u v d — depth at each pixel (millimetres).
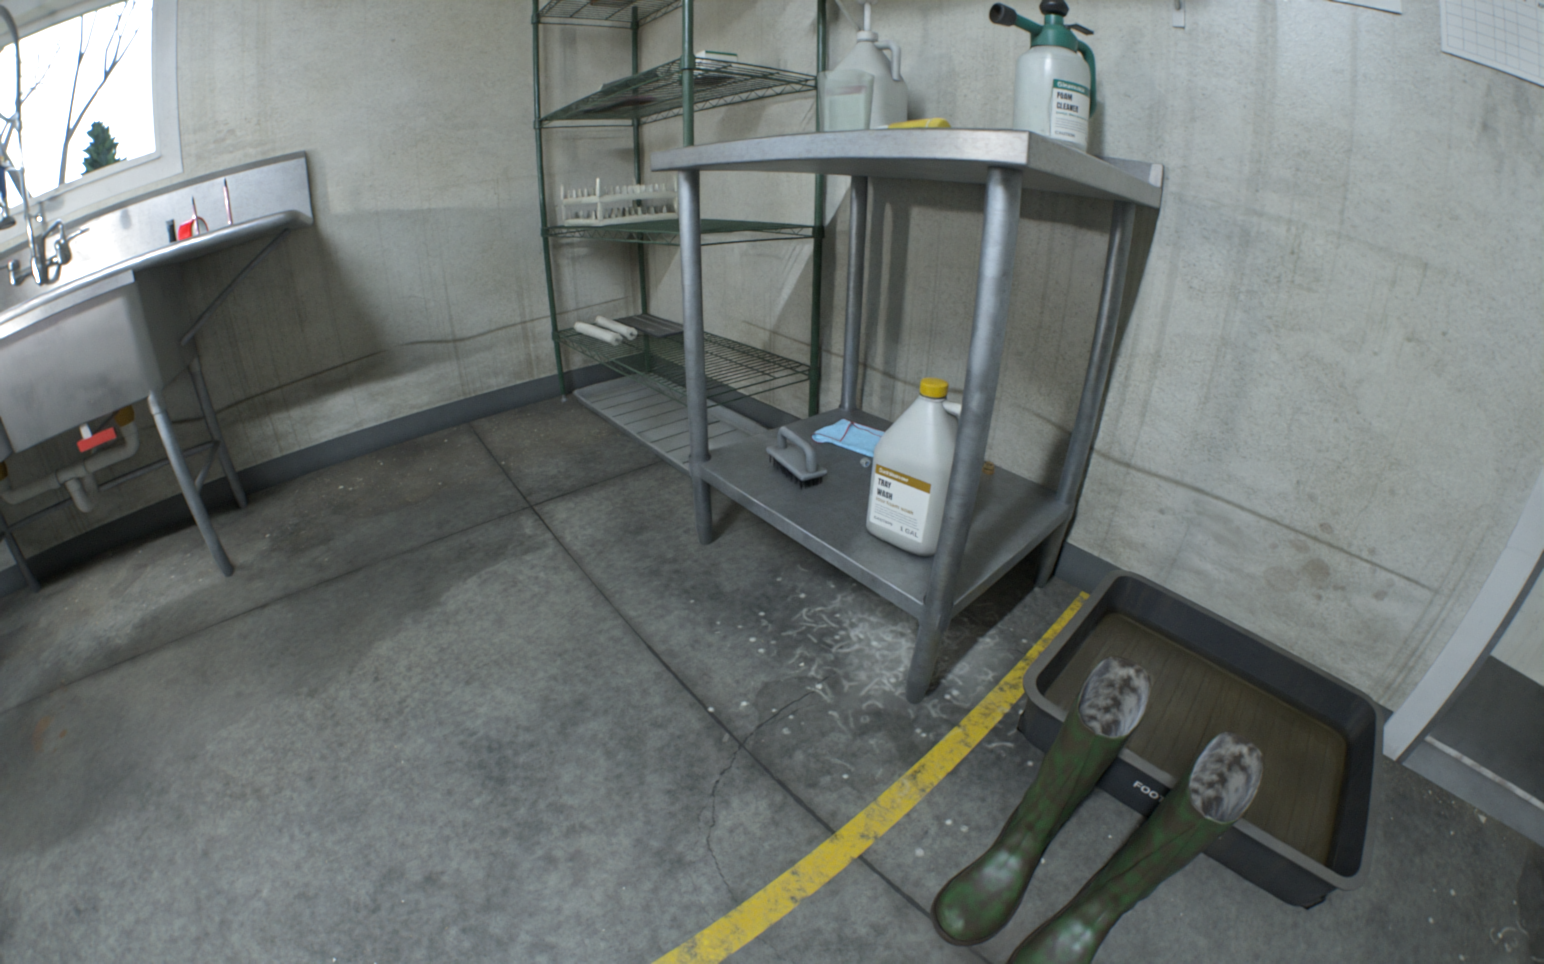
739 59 1483
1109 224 914
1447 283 449
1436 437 528
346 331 1644
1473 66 265
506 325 2053
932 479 878
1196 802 500
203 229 1047
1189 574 989
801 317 1681
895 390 1494
